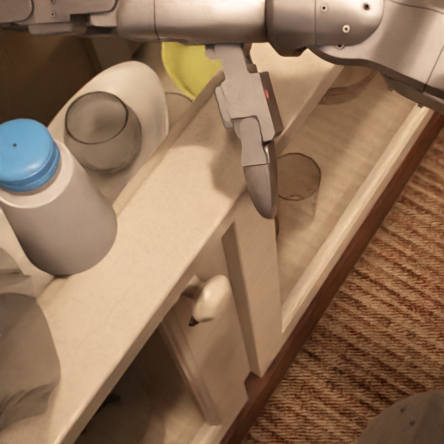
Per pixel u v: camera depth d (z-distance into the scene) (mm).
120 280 540
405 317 1332
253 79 453
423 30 420
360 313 1336
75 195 488
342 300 1345
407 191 1425
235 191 566
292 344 1224
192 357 823
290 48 437
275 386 1274
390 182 1325
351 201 1185
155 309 533
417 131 1314
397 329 1324
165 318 706
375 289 1352
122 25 428
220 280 676
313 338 1320
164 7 424
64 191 477
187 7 425
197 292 678
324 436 1257
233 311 952
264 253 863
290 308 1163
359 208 1228
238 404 1135
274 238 869
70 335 525
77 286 539
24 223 487
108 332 526
